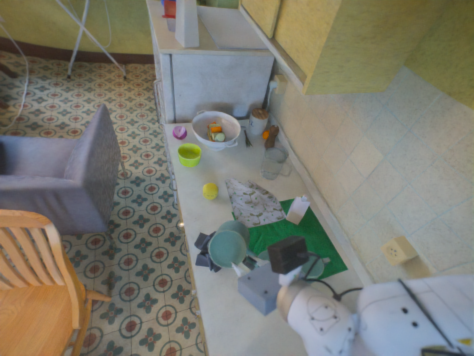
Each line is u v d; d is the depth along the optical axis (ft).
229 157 4.043
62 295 3.707
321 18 1.948
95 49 9.887
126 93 9.323
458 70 1.917
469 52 1.872
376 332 1.212
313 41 2.073
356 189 2.993
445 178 2.060
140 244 5.832
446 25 1.976
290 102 4.102
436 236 2.195
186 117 4.489
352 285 3.014
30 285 3.752
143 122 8.483
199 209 3.326
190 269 4.776
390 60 2.161
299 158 4.074
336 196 3.350
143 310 5.006
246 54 3.912
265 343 2.485
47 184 3.766
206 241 2.957
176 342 4.764
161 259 5.692
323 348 1.198
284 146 4.381
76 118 8.074
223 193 3.560
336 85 2.191
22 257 3.330
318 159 3.603
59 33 9.306
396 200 2.506
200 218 3.243
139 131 8.180
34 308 3.604
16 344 3.403
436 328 1.147
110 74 9.910
